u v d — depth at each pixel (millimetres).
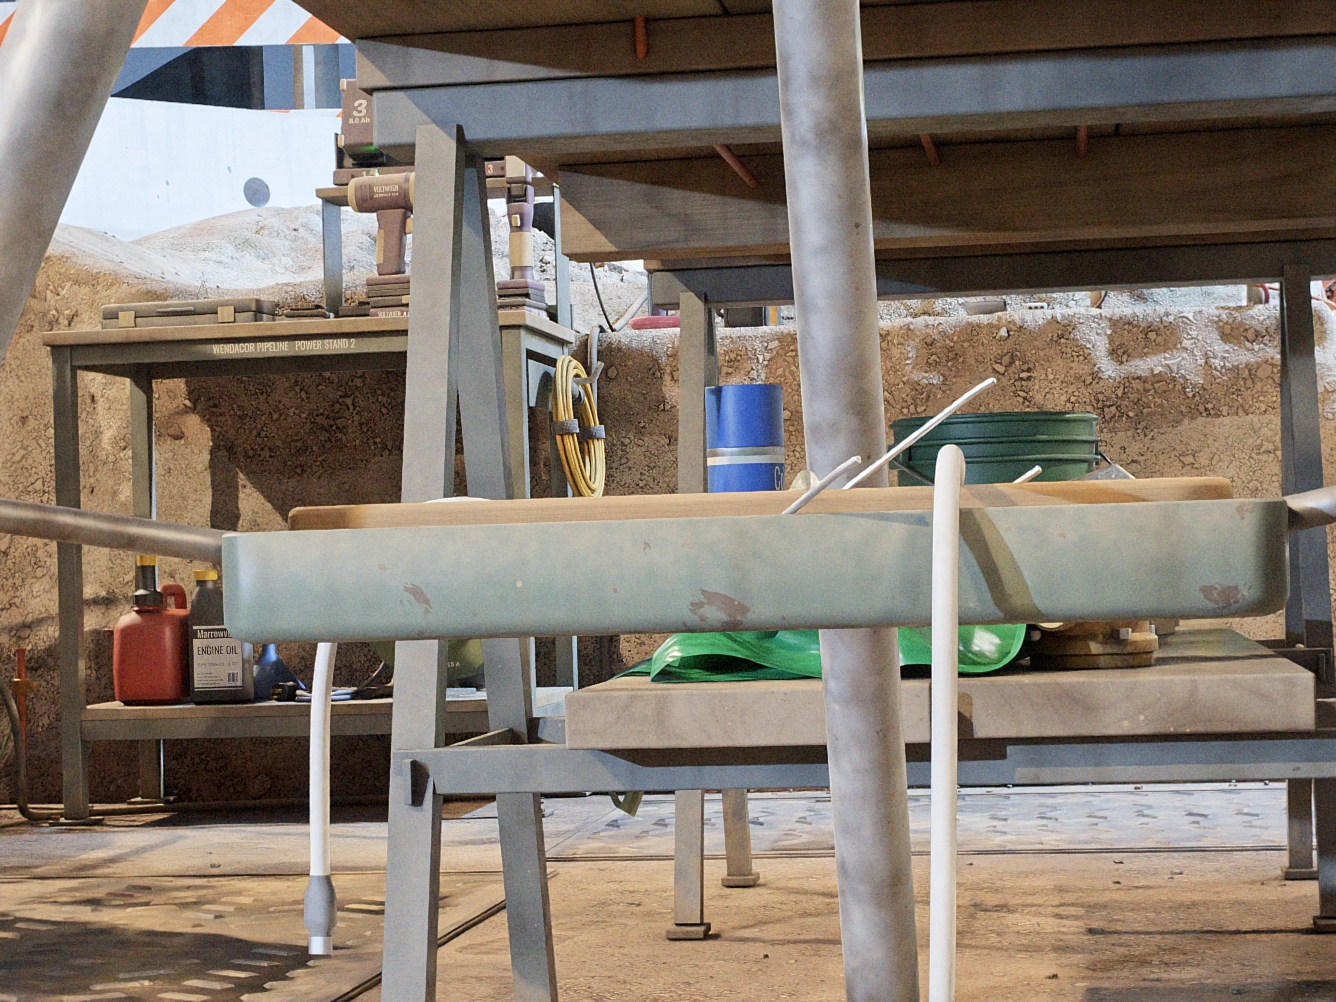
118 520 783
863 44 1950
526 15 1949
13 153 764
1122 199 2602
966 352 5023
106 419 5480
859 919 1193
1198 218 2591
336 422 5286
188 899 3560
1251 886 3403
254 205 10227
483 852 4090
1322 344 4941
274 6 11553
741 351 5099
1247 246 3226
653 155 2645
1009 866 3692
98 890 3714
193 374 5160
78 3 772
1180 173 2594
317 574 767
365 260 8336
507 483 2129
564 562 756
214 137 10043
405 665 1879
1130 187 2601
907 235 2632
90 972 2947
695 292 3320
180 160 9941
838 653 1146
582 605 755
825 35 1047
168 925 3318
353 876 3786
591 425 4946
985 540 739
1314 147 2575
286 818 4752
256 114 10169
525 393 4660
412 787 1845
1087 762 1787
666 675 1896
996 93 1940
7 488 5625
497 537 759
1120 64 1927
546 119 1989
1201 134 2592
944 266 3280
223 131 10070
